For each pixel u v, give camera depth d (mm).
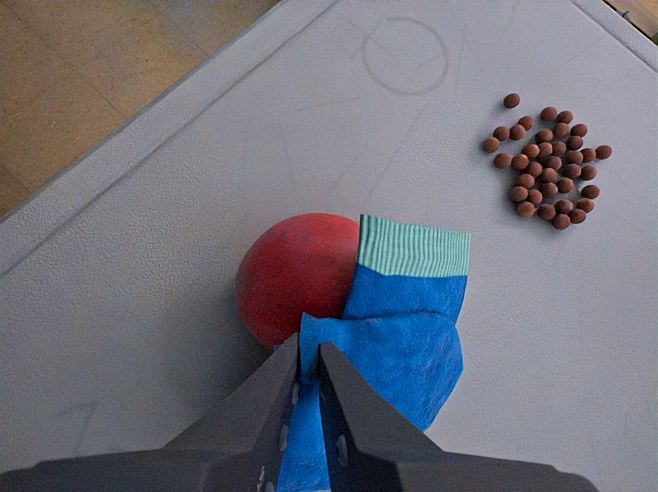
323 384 101
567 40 271
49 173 907
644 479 204
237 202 205
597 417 208
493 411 200
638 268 235
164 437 174
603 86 266
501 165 229
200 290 192
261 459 72
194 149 209
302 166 216
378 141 228
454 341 143
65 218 191
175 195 201
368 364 123
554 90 258
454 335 142
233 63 225
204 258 196
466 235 149
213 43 1058
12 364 172
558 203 229
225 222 202
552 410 205
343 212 213
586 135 253
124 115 969
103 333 180
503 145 241
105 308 183
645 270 235
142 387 177
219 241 199
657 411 214
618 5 1001
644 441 209
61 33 996
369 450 65
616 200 244
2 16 982
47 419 169
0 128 914
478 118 243
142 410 175
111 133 205
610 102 263
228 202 205
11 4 994
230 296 193
